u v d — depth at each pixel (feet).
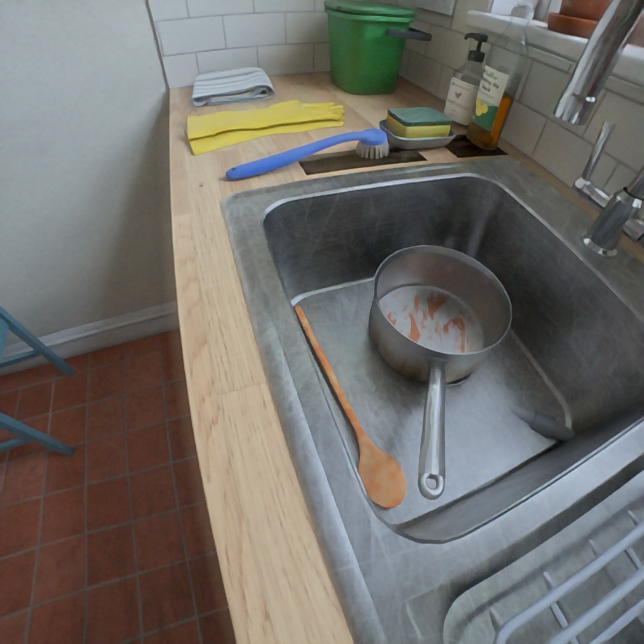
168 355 4.254
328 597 0.559
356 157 1.615
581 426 1.267
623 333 1.098
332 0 2.067
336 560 0.593
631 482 0.699
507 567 0.598
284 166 1.532
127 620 2.472
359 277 1.838
